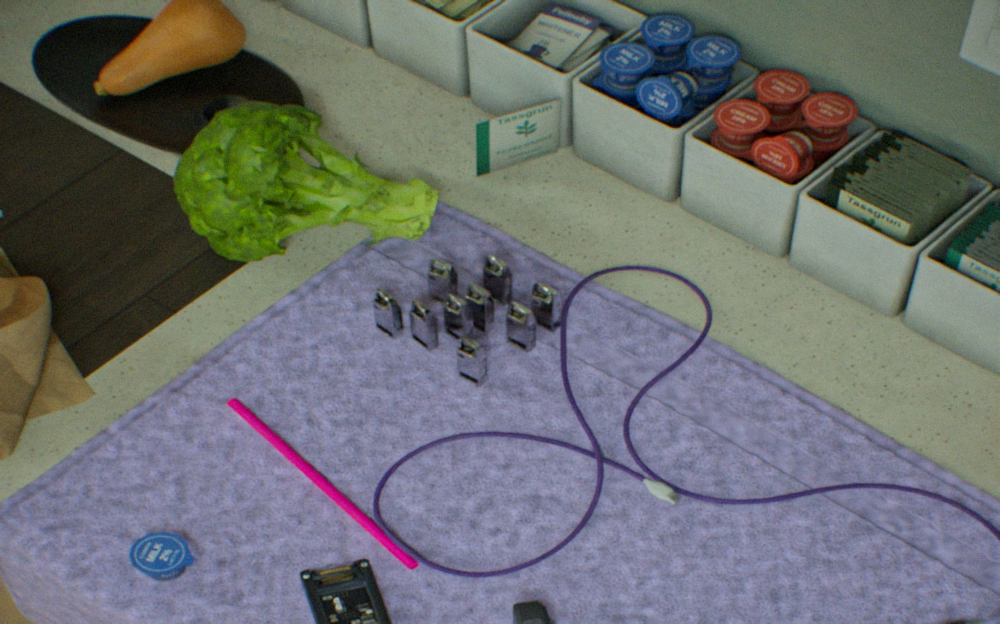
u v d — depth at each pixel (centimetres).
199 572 143.8
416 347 154.4
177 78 169.4
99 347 154.7
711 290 157.9
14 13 174.4
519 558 144.5
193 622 141.5
